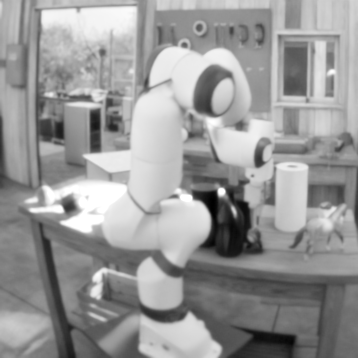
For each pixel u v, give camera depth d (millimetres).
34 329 1274
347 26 2989
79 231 1103
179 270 710
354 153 2463
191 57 715
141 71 3284
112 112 7944
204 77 667
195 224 733
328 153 2215
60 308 1169
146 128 642
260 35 3096
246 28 3089
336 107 2929
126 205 680
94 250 1134
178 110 681
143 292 689
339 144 2604
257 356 1208
